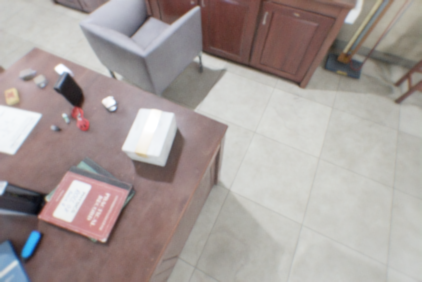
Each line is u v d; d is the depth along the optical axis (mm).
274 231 1573
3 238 765
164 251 755
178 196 828
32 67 1167
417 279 1425
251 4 1726
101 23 1679
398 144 1896
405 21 2008
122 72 1825
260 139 1935
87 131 971
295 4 1594
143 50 1486
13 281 692
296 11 1617
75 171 854
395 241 1533
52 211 782
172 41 1600
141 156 831
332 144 1904
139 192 837
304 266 1467
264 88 2217
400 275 1436
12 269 707
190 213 1143
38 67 1167
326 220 1605
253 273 1451
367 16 1875
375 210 1635
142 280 701
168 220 787
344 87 2211
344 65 2294
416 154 1849
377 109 2076
